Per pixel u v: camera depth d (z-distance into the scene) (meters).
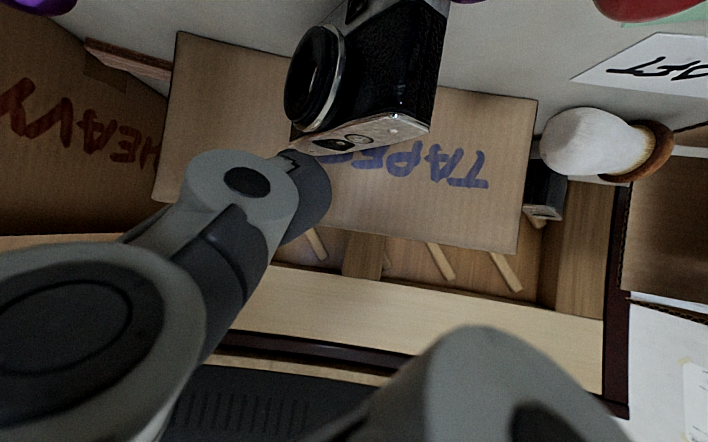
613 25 0.195
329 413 0.546
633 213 0.347
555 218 0.422
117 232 0.326
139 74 0.347
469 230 0.273
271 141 0.264
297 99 0.186
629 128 0.280
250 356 0.555
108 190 0.364
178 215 0.066
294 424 0.544
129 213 0.399
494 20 0.197
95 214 0.354
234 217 0.066
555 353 0.580
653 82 0.245
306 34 0.181
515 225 0.277
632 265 0.345
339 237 0.639
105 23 0.282
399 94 0.143
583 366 0.580
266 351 0.581
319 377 0.550
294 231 0.088
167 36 0.279
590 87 0.259
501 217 0.276
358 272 0.580
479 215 0.274
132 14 0.259
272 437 0.543
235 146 0.262
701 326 1.448
